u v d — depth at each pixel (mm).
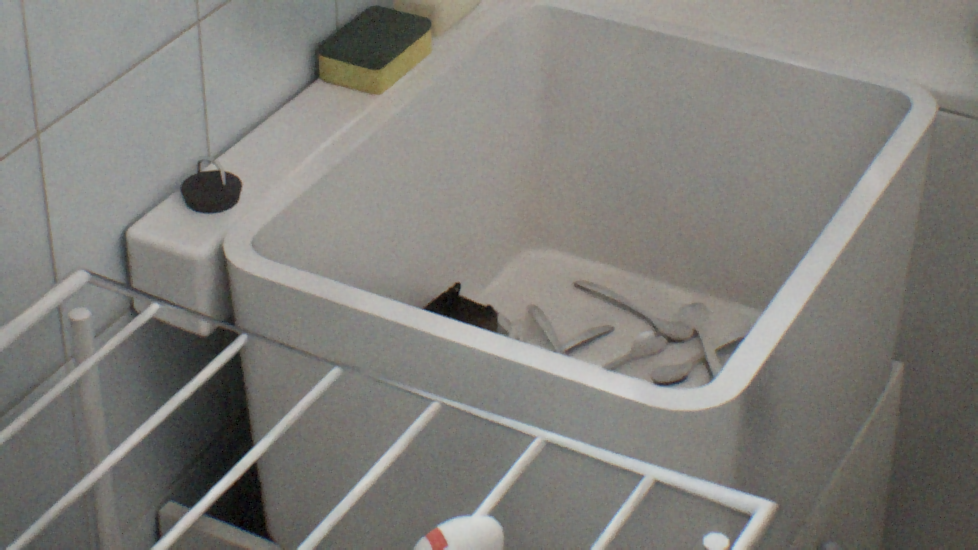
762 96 1801
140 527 1697
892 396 1844
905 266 1741
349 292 1483
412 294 1803
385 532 1565
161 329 1659
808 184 1809
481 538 1180
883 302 1699
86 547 1631
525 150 1944
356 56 1736
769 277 1869
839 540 1791
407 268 1786
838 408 1654
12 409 1502
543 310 1906
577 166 1937
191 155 1641
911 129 1666
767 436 1463
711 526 1416
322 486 1580
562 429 1411
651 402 1358
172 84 1594
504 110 1897
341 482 1565
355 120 1707
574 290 1934
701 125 1846
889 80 1740
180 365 1696
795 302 1455
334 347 1498
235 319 1559
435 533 1178
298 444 1572
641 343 1852
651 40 1840
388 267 1755
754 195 1844
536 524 1470
